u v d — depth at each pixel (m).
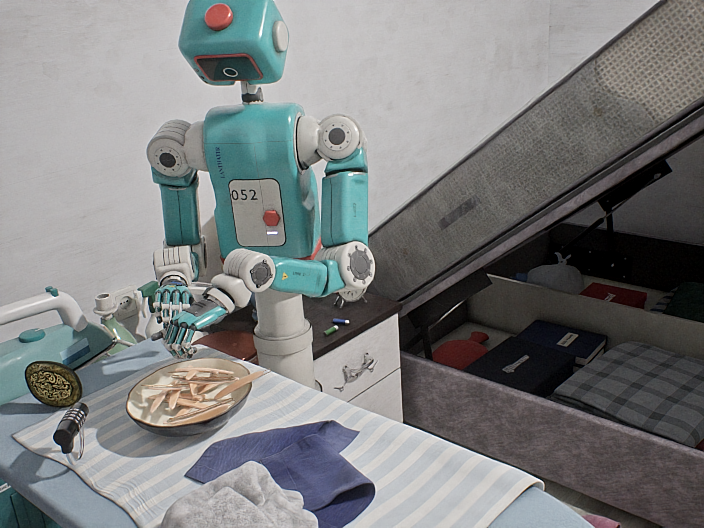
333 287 1.176
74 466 0.961
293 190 1.268
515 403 2.136
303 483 0.889
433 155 2.959
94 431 1.038
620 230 3.359
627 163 1.694
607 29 3.294
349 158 1.232
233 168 1.249
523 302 2.917
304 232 1.303
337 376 2.107
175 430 0.964
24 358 1.173
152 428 0.971
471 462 0.903
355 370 2.108
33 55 1.688
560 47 3.464
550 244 3.594
